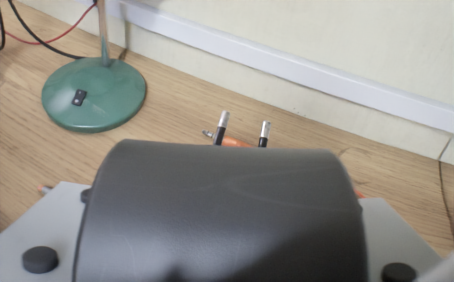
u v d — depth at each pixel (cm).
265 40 45.6
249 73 48.8
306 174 5.5
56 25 58.6
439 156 42.5
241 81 50.0
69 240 5.4
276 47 45.4
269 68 45.1
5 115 39.6
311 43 43.2
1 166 33.3
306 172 5.5
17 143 36.5
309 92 46.3
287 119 47.1
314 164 5.7
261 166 5.6
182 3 48.3
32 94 43.7
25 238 5.2
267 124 14.7
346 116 45.6
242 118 46.2
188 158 5.7
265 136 14.4
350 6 39.3
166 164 5.5
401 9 37.1
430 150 42.7
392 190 37.8
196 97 48.6
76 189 7.6
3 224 27.8
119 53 54.7
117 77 46.3
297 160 5.9
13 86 44.3
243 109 47.8
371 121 44.4
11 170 33.3
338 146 43.6
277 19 43.7
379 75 41.3
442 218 34.4
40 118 40.5
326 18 41.1
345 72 42.5
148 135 41.4
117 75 46.7
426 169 40.9
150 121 43.5
